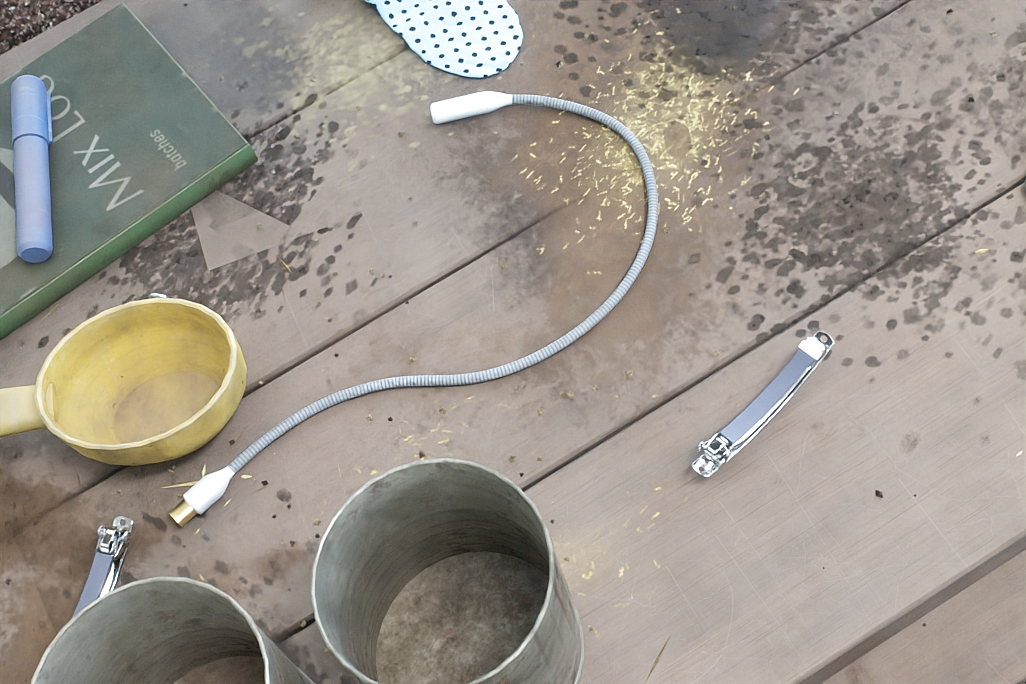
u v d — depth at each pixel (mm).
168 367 818
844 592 710
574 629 689
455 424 783
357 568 683
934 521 720
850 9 872
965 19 856
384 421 790
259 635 624
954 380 753
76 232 860
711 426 761
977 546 711
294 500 777
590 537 742
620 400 775
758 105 849
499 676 609
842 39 861
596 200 835
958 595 1307
